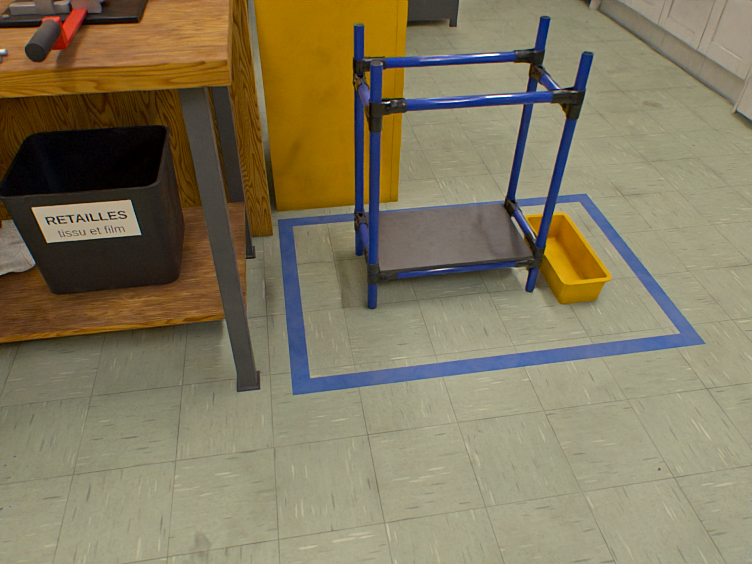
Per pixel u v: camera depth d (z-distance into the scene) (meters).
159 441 1.446
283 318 1.770
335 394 1.561
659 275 1.945
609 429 1.492
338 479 1.377
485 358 1.662
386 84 1.938
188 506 1.322
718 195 2.312
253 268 1.941
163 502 1.328
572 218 2.181
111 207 1.359
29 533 1.271
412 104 1.391
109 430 1.468
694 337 1.735
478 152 2.539
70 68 0.933
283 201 2.161
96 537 1.267
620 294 1.872
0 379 1.582
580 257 1.930
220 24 1.088
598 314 1.803
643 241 2.082
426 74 3.161
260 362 1.640
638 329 1.757
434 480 1.379
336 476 1.383
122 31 1.053
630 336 1.735
